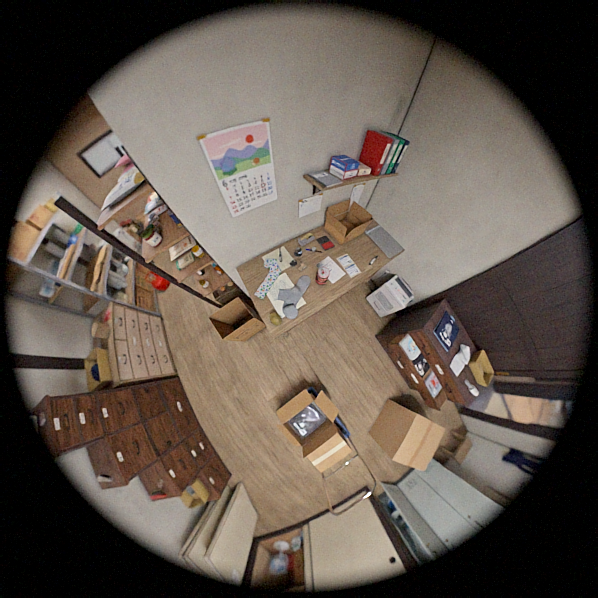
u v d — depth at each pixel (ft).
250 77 0.714
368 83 1.054
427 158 2.037
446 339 2.842
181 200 1.544
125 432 1.683
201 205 1.804
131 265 4.778
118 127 0.459
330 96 1.179
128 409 2.130
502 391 3.704
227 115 0.990
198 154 1.204
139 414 2.335
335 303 6.072
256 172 1.848
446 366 2.646
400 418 3.454
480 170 1.313
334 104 1.306
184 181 1.369
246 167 1.696
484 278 2.149
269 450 3.925
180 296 6.052
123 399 2.160
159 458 1.946
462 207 2.018
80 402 1.118
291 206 2.908
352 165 2.048
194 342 5.320
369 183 3.452
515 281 1.511
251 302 6.025
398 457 2.572
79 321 2.338
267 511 2.776
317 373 5.065
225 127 1.101
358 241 3.947
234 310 4.702
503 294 1.818
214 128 1.049
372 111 1.536
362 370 5.091
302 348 5.399
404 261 4.364
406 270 4.469
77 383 1.588
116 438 1.401
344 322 5.784
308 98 1.140
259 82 0.795
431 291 3.883
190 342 5.309
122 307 3.554
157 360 4.137
